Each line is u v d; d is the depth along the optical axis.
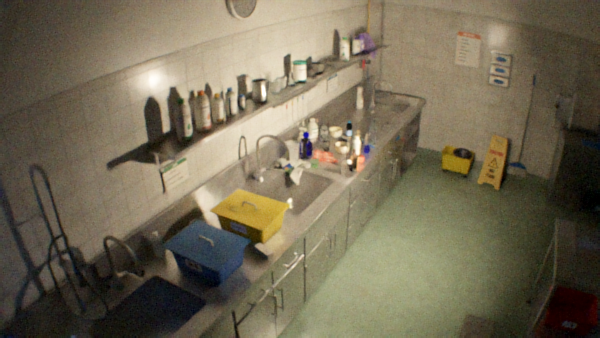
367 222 3.985
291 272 2.732
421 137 5.505
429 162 5.425
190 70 2.452
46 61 1.588
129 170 2.222
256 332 2.496
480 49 4.584
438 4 4.604
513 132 4.793
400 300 3.283
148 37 2.092
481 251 3.776
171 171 2.511
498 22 4.315
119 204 2.207
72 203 1.913
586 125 4.208
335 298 3.336
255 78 3.061
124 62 2.000
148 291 2.282
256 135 3.260
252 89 2.898
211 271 2.191
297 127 3.743
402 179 5.037
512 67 4.462
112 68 1.942
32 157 1.646
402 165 5.032
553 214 4.254
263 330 2.576
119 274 2.166
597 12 3.564
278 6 3.068
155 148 2.289
